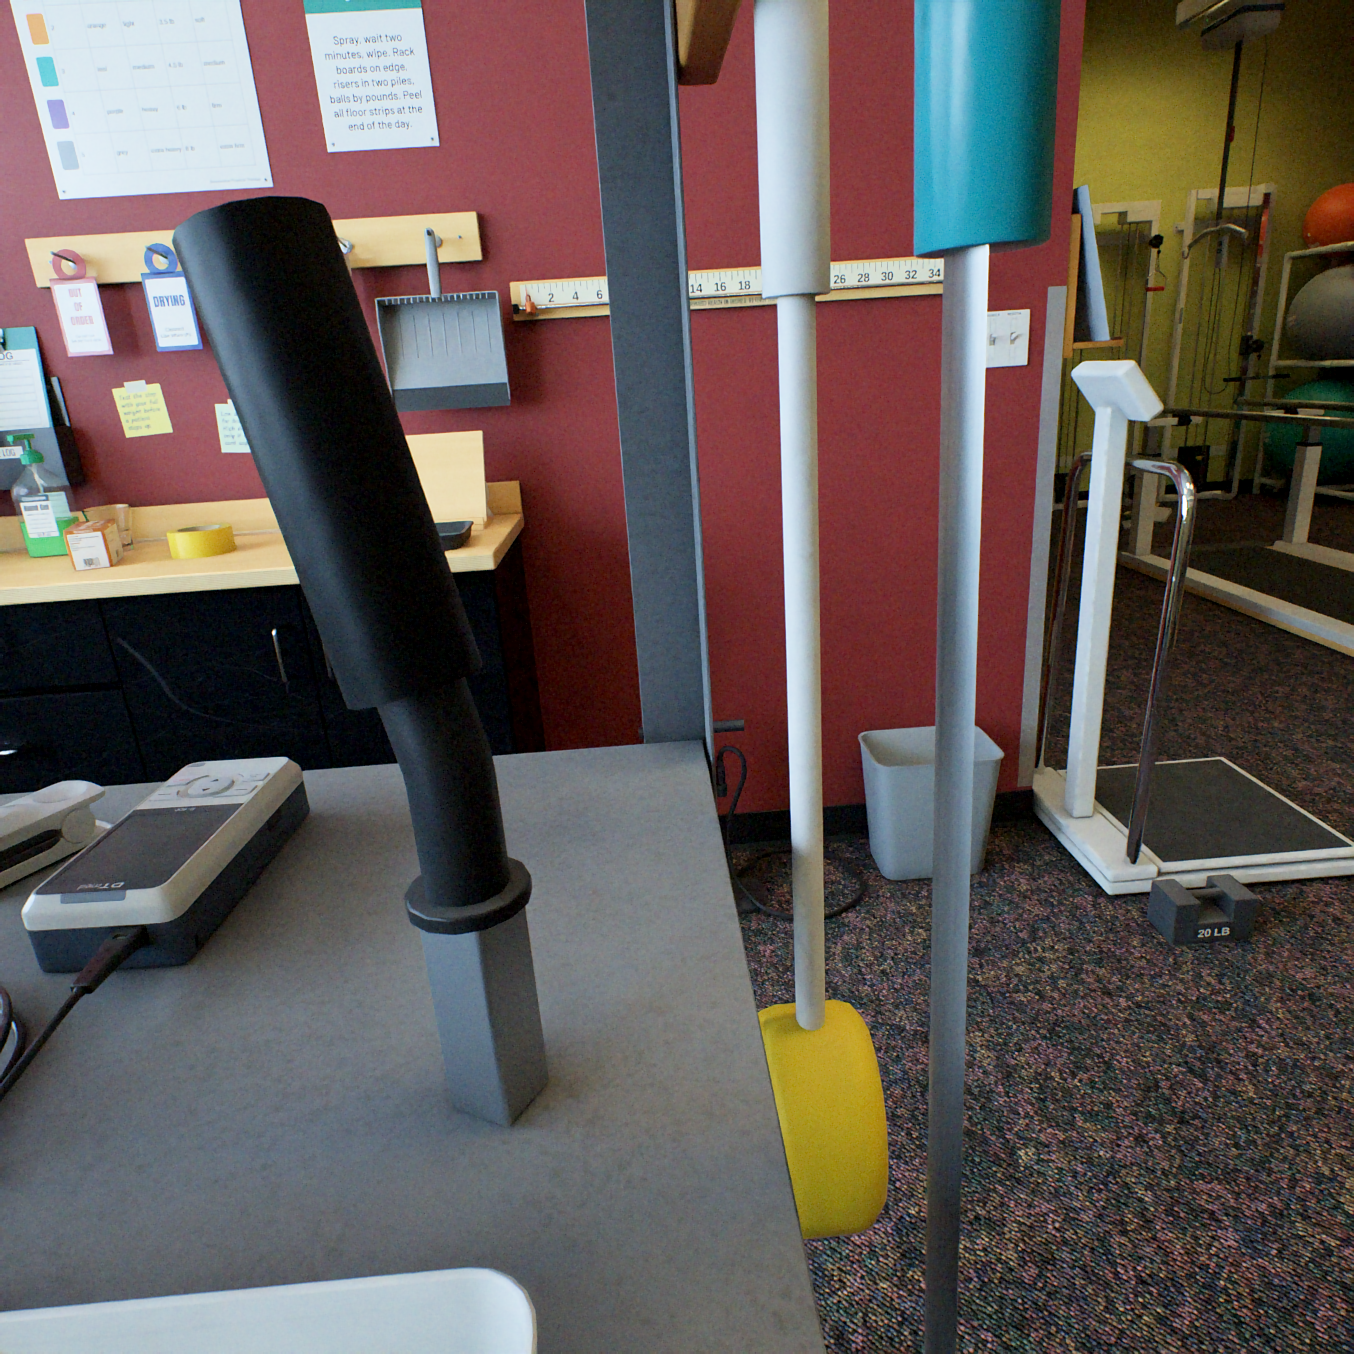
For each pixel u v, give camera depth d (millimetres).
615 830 398
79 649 1663
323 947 328
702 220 1907
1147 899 2048
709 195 1893
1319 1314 1167
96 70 1765
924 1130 1481
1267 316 6650
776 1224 212
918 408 2052
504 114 1827
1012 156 153
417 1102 255
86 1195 232
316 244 191
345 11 1756
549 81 1813
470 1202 223
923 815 2114
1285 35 6083
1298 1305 1179
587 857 377
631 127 398
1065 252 1964
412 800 218
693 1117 243
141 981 316
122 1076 272
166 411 1970
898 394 2040
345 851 395
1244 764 2652
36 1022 298
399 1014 291
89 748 1724
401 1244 213
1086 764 2213
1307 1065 1560
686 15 319
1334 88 6200
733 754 2297
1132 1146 1426
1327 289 6021
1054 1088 1547
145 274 1838
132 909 314
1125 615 4144
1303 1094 1502
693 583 464
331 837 409
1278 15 4330
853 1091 417
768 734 2285
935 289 1961
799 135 309
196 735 1727
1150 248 6270
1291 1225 1285
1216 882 1923
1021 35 148
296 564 205
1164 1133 1446
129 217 1850
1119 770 2507
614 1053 268
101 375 1941
